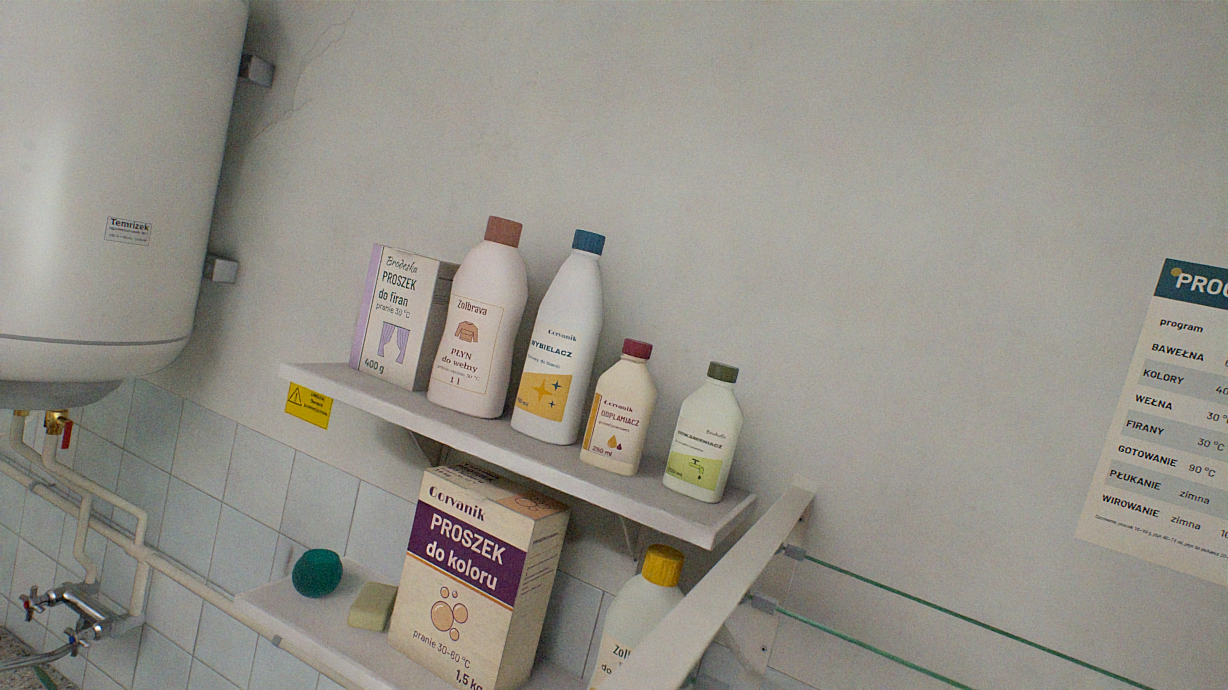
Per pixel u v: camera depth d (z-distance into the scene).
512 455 0.746
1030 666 0.718
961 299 0.745
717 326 0.858
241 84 1.215
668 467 0.762
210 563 1.246
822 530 0.805
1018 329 0.723
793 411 0.819
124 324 0.991
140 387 1.330
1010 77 0.726
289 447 1.165
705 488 0.738
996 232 0.732
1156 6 0.675
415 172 1.055
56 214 0.894
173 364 1.290
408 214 1.060
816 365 0.808
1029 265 0.719
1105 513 0.690
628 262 0.908
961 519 0.745
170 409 1.293
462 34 1.019
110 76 0.898
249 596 0.929
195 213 1.067
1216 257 0.655
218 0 1.001
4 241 0.870
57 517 1.443
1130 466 0.681
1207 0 0.658
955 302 0.748
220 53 1.033
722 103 0.856
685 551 0.875
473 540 0.836
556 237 0.953
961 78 0.746
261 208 1.194
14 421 1.128
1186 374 0.663
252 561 1.201
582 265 0.813
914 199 0.765
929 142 0.759
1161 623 0.672
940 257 0.754
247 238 1.208
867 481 0.785
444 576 0.856
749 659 0.837
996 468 0.731
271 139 1.184
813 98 0.810
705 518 0.688
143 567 1.262
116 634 1.242
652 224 0.894
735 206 0.849
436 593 0.862
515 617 0.816
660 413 0.889
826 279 0.804
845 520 0.795
